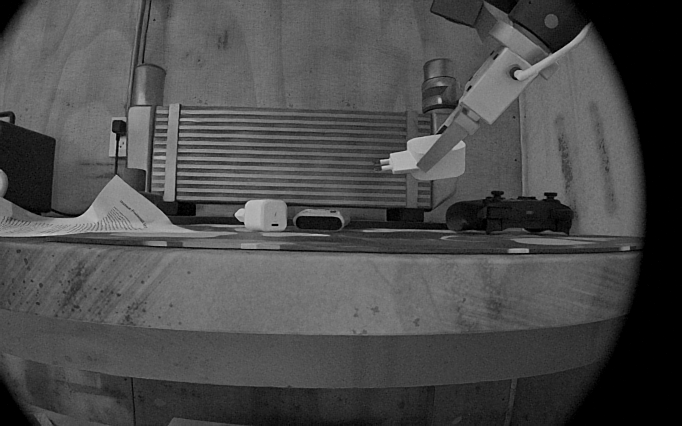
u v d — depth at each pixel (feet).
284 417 2.849
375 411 2.863
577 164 2.311
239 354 0.765
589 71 2.092
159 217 1.152
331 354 0.768
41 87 2.922
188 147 1.782
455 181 1.785
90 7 2.958
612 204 1.948
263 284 0.479
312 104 2.949
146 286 0.476
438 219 2.931
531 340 0.776
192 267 0.478
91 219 1.169
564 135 2.451
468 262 0.485
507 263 0.486
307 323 0.478
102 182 2.901
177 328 0.476
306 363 0.767
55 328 0.759
